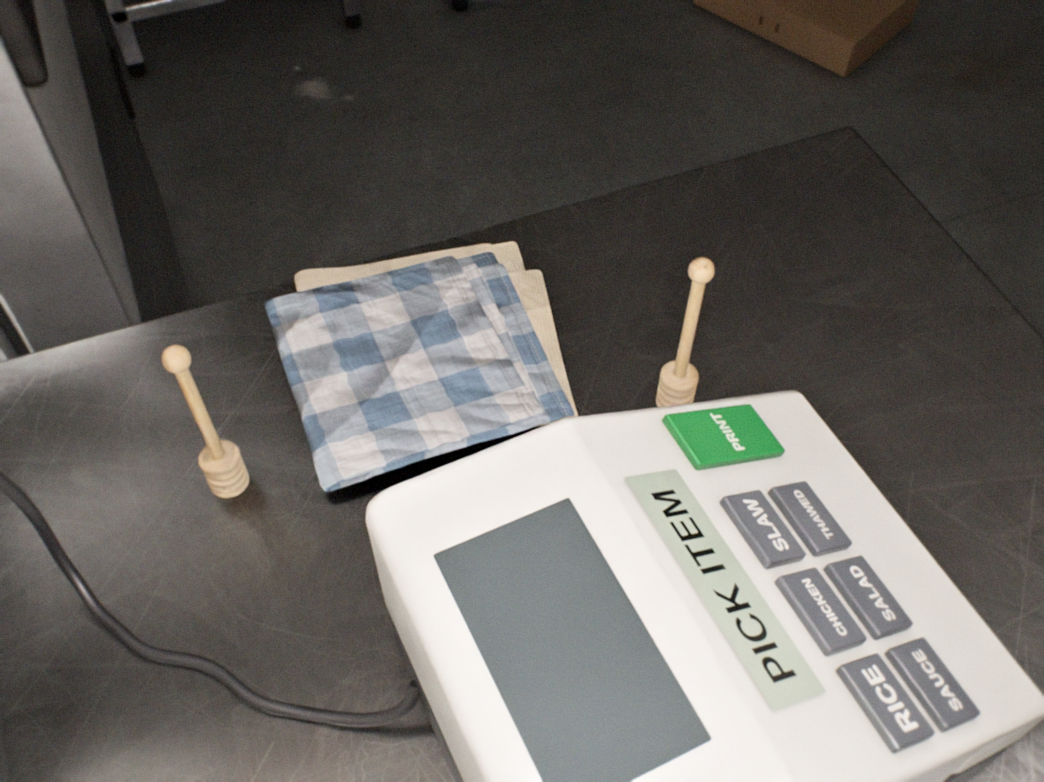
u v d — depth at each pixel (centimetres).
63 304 71.1
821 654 37.0
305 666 48.9
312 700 48.0
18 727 47.2
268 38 228.2
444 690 35.4
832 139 71.6
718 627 36.1
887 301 62.7
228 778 45.9
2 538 52.9
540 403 56.9
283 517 53.7
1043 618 50.6
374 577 51.7
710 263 49.4
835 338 61.0
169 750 46.6
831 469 45.0
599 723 33.7
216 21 231.8
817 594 38.5
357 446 54.8
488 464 39.6
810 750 33.8
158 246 135.7
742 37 229.3
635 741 33.4
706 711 34.0
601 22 232.3
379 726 47.3
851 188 68.6
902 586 41.3
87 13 144.0
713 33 230.1
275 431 56.9
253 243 191.0
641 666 34.9
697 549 38.3
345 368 58.3
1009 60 224.9
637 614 36.0
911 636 39.4
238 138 208.4
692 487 40.8
